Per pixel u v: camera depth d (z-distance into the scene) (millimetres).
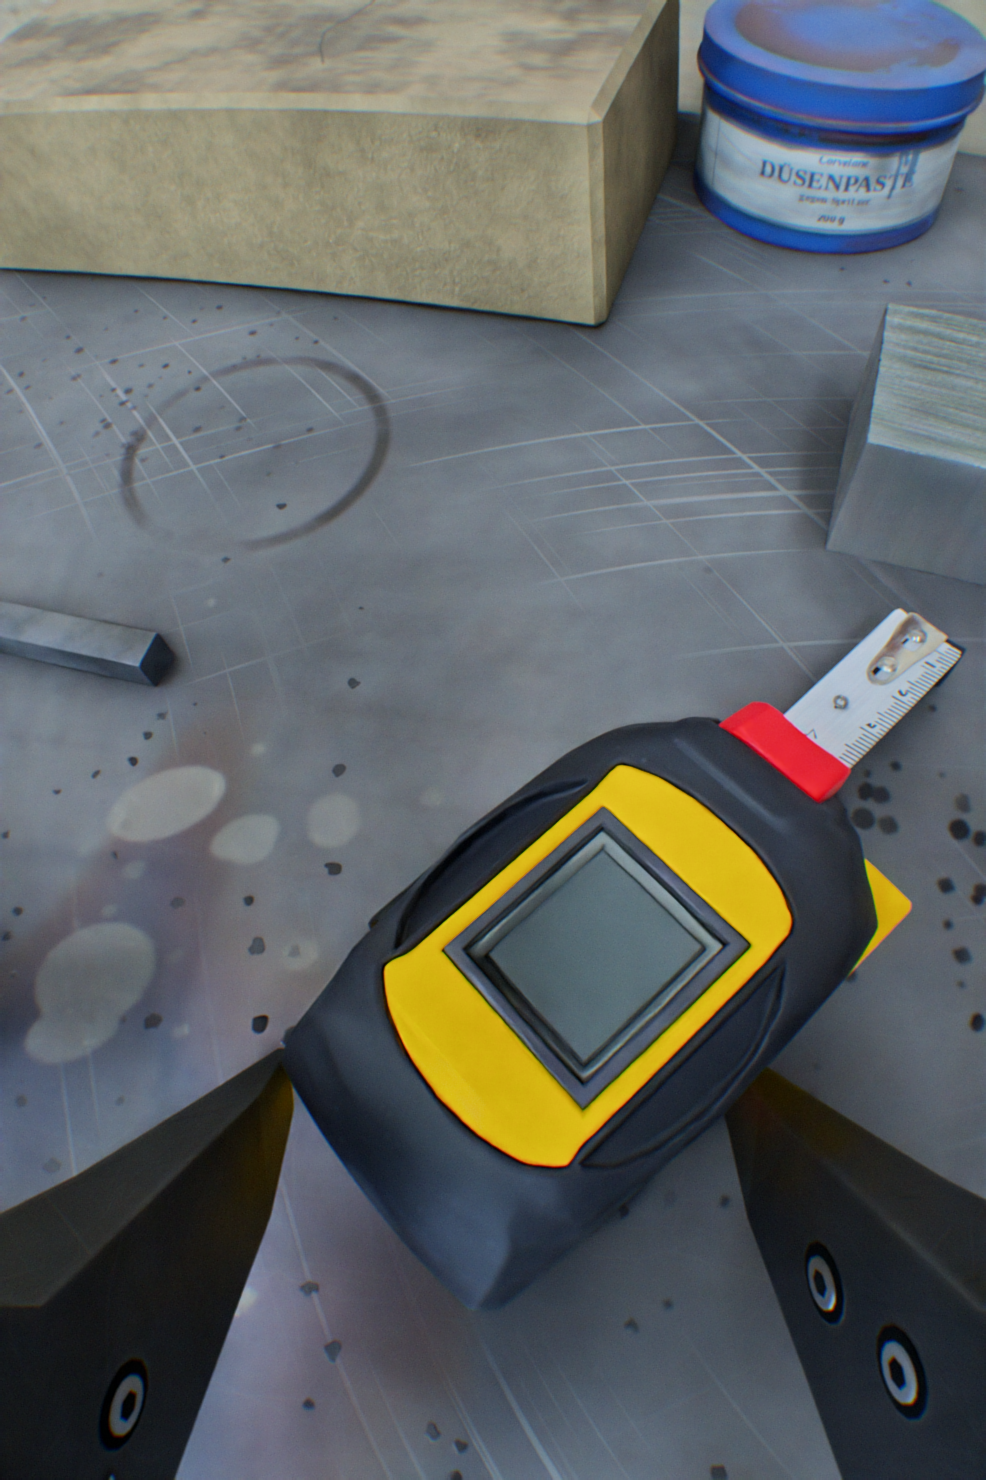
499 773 181
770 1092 101
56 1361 62
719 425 224
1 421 252
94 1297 68
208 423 242
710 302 249
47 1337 61
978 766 173
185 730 193
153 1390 76
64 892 177
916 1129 142
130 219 258
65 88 229
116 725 195
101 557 221
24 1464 57
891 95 210
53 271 289
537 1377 129
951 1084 145
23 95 231
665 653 192
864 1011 152
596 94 196
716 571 202
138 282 281
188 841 180
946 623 190
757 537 205
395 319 257
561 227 220
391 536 215
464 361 245
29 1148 152
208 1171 89
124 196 250
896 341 185
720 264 258
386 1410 128
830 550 201
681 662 191
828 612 194
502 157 208
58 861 180
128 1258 73
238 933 169
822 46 223
